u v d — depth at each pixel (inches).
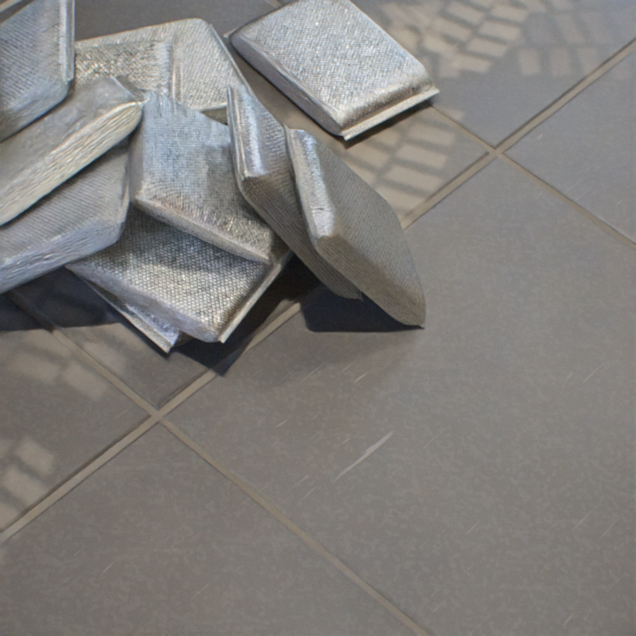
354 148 44.86
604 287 42.82
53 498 37.19
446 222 43.57
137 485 37.57
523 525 38.11
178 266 39.47
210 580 36.30
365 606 36.35
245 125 39.46
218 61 45.09
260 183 38.37
